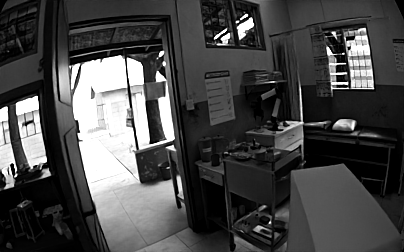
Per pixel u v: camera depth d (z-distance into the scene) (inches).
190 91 80.96
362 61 89.67
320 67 108.91
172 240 84.10
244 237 64.27
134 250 78.37
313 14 106.20
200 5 81.67
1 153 269.23
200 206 87.11
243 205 82.74
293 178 43.14
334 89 108.62
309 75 121.66
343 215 24.98
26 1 39.49
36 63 46.84
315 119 124.51
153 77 270.78
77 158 42.96
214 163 74.76
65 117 32.29
